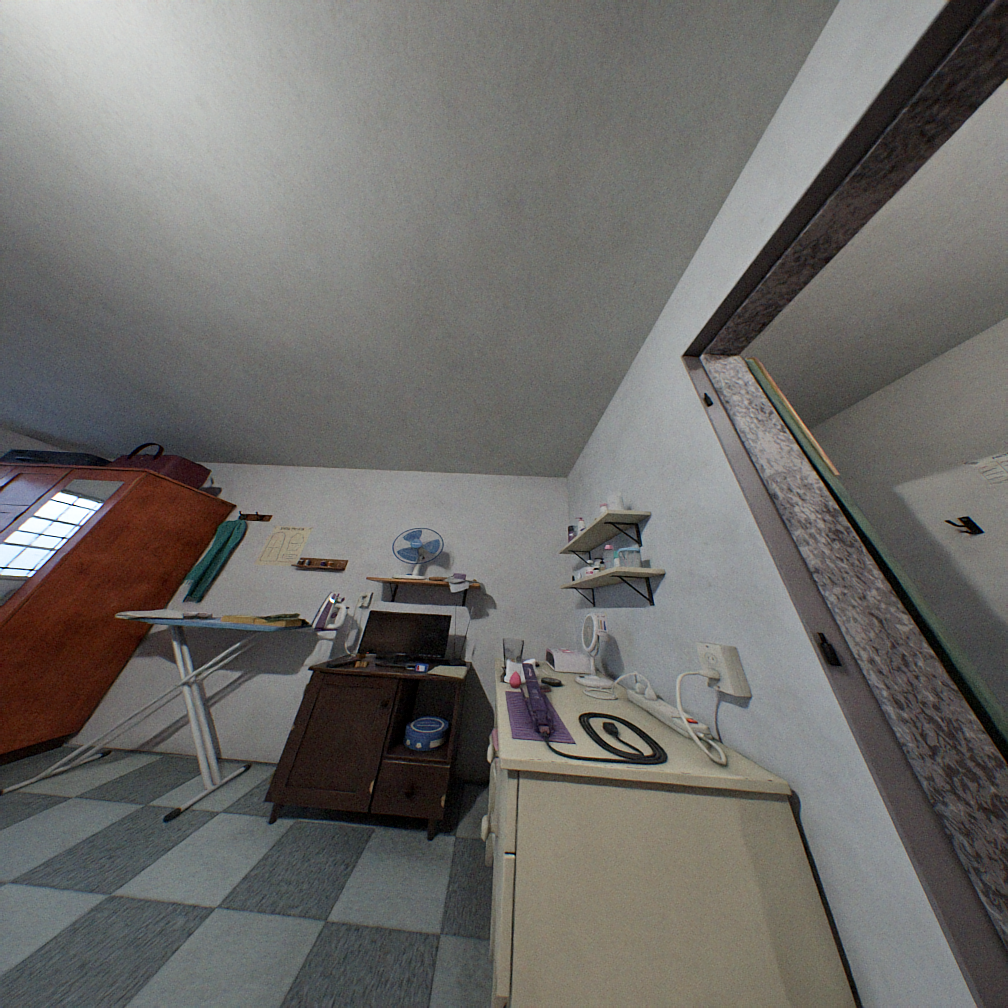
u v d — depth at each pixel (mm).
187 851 812
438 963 595
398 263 843
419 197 704
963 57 355
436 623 1362
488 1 471
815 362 1071
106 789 1037
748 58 505
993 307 857
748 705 496
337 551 1813
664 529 799
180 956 579
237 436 1833
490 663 1465
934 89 377
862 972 326
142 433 1871
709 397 673
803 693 413
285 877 755
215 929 629
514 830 391
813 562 454
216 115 602
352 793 942
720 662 527
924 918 285
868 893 327
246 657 1495
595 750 460
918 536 1025
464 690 1332
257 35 513
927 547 1001
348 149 636
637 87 539
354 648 1511
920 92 380
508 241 777
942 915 274
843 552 461
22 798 969
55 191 735
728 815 395
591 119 577
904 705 352
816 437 1395
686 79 528
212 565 1750
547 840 385
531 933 344
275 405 1510
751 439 599
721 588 579
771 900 355
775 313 659
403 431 1666
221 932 624
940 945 274
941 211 671
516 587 1674
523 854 378
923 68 368
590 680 892
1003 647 835
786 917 348
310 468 2189
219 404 1531
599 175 650
